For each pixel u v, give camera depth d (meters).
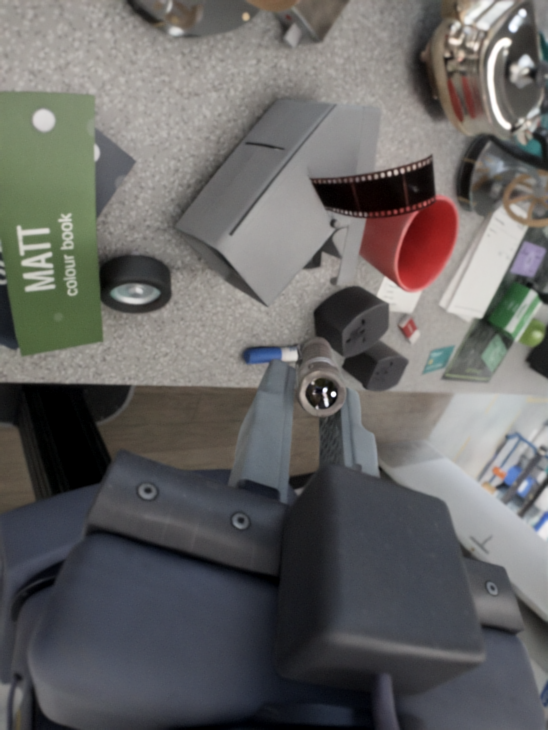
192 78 0.286
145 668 0.058
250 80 0.312
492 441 5.243
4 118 0.193
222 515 0.087
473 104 0.367
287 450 0.130
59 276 0.264
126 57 0.251
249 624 0.071
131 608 0.064
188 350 0.436
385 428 2.996
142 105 0.278
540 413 6.310
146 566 0.071
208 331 0.438
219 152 0.335
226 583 0.075
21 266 0.245
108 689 0.056
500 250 0.698
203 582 0.073
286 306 0.485
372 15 0.332
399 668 0.060
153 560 0.072
